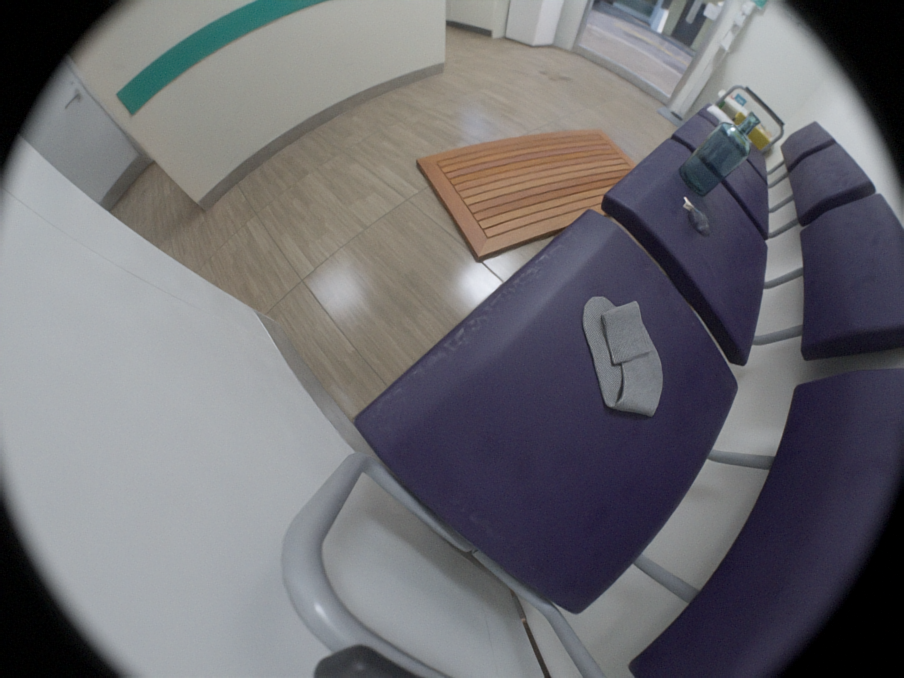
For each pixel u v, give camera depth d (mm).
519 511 266
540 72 1242
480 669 172
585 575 243
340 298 796
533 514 265
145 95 297
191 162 666
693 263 355
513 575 247
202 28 261
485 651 214
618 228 357
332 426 562
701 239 372
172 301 282
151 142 452
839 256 144
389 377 742
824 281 181
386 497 490
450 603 293
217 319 400
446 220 871
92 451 70
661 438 288
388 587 245
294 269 820
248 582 119
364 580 229
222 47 385
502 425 288
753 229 409
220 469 194
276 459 296
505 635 277
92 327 113
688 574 206
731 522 212
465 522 261
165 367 204
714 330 361
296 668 75
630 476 276
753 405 326
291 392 504
